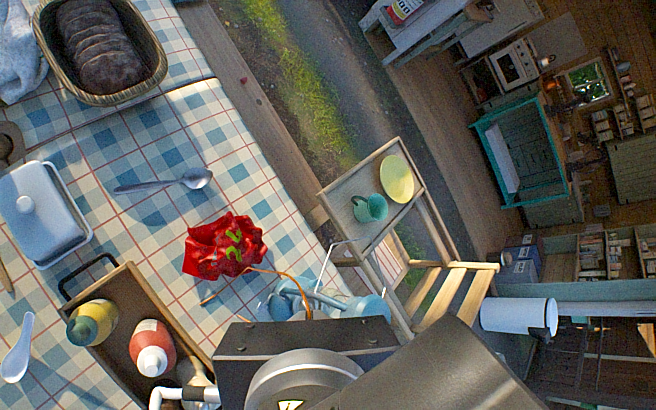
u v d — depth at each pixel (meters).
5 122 0.302
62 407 0.298
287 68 1.572
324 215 1.174
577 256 2.304
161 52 0.419
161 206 0.450
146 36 0.418
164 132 0.467
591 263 2.242
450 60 3.108
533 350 3.404
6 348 0.268
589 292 2.008
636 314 1.666
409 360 0.080
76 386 0.319
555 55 2.461
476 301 0.741
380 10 1.696
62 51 0.356
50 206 0.301
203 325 0.461
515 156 3.195
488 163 3.174
